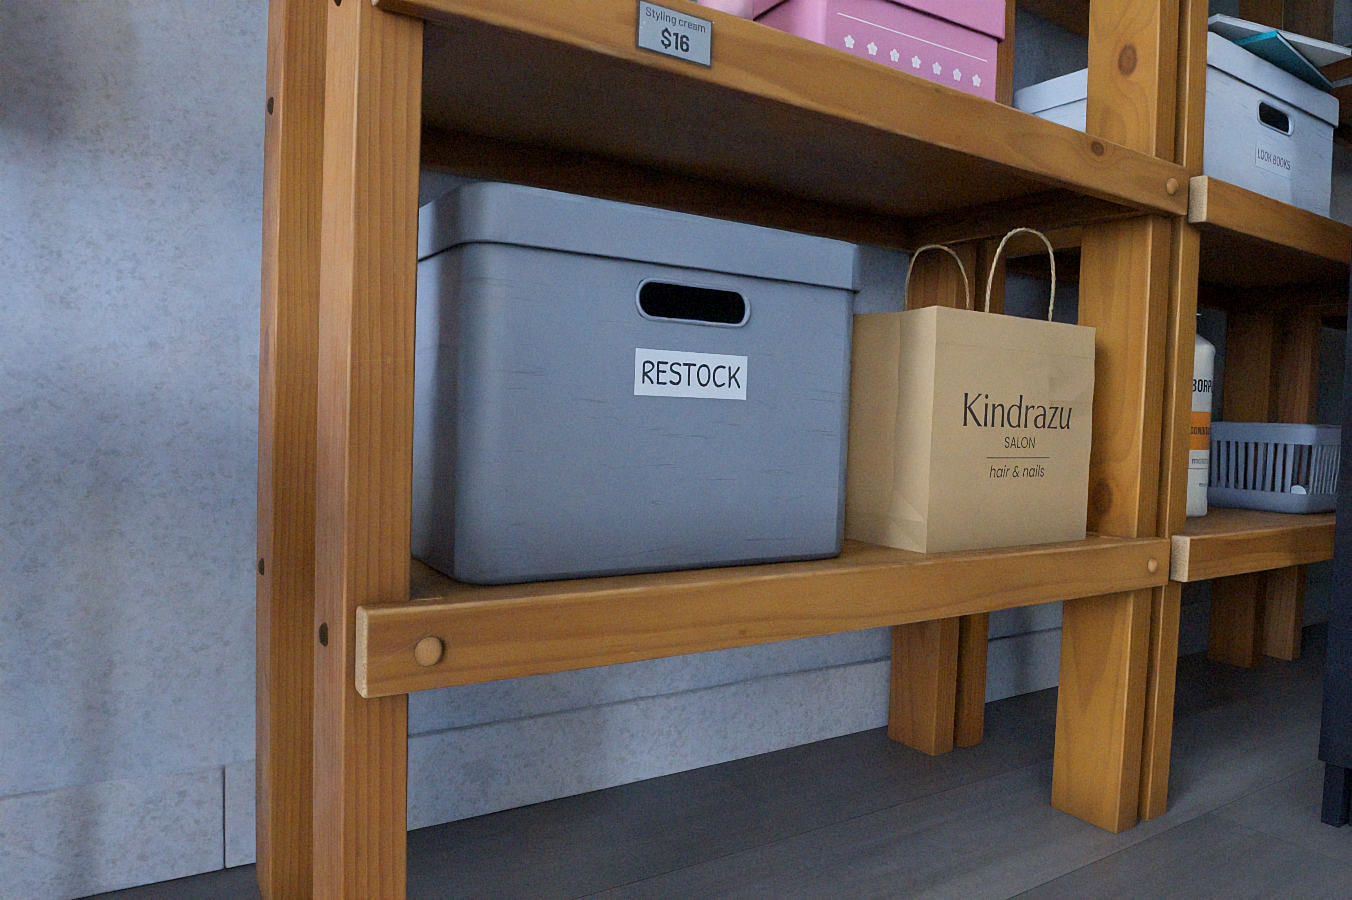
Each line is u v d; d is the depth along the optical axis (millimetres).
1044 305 1323
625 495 584
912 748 1097
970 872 795
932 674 1073
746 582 586
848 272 670
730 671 1046
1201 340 1093
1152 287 856
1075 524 839
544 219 538
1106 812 883
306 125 663
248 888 727
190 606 741
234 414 752
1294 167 1052
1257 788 994
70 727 699
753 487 639
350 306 463
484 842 824
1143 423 859
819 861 809
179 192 721
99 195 691
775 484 650
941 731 1077
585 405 565
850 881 775
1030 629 1346
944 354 730
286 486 670
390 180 470
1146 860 823
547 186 831
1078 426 834
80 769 704
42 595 685
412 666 471
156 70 707
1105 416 890
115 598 712
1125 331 872
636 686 979
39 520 681
